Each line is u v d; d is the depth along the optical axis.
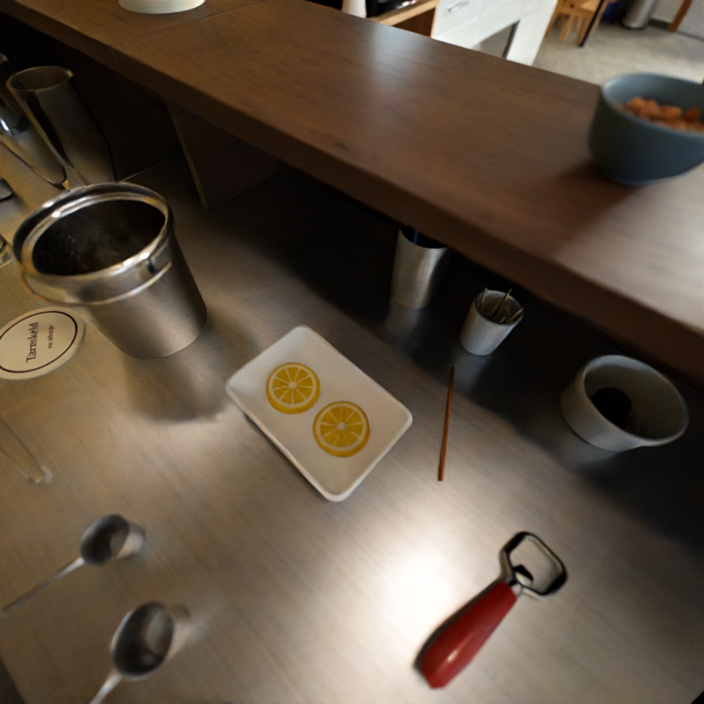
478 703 0.240
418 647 0.255
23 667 0.248
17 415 0.350
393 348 0.398
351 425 0.331
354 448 0.318
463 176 0.226
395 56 0.337
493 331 0.350
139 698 0.240
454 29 1.724
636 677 0.247
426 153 0.242
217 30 0.370
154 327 0.345
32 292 0.285
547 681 0.246
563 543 0.292
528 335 0.410
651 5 3.481
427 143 0.249
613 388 0.339
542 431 0.345
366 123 0.264
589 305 0.186
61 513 0.302
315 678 0.246
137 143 0.638
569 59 3.204
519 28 2.238
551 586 0.267
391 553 0.287
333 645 0.255
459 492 0.314
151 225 0.364
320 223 0.518
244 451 0.333
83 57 0.838
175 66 0.318
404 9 1.317
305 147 0.253
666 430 0.310
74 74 0.794
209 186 0.505
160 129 0.666
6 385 0.369
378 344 0.401
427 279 0.382
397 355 0.393
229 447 0.334
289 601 0.269
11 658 0.251
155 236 0.377
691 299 0.170
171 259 0.305
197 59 0.328
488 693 0.243
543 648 0.256
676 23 3.589
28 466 0.323
